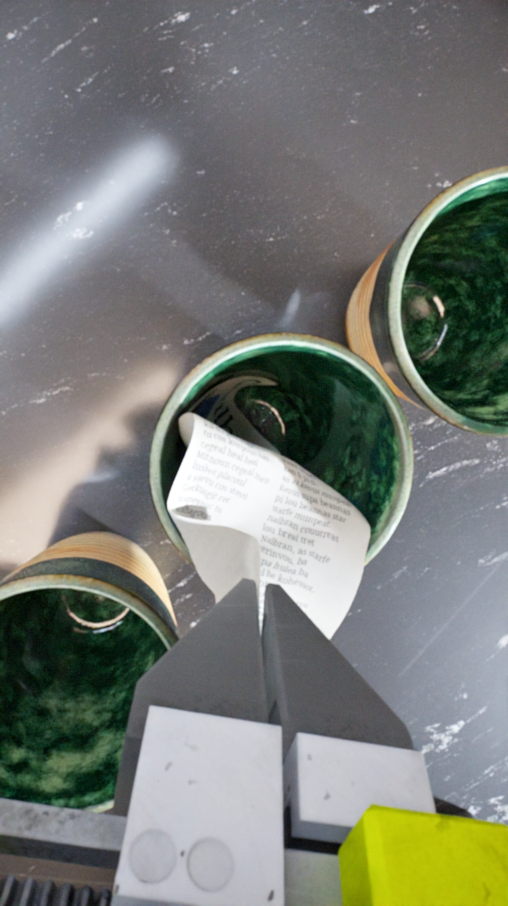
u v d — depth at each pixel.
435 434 0.292
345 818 0.090
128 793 0.113
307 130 0.266
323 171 0.269
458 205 0.190
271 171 0.266
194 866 0.080
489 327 0.253
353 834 0.084
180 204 0.264
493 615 0.309
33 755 0.208
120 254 0.264
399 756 0.101
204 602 0.290
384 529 0.189
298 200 0.269
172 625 0.195
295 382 0.240
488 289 0.248
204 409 0.236
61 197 0.258
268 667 0.136
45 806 0.095
